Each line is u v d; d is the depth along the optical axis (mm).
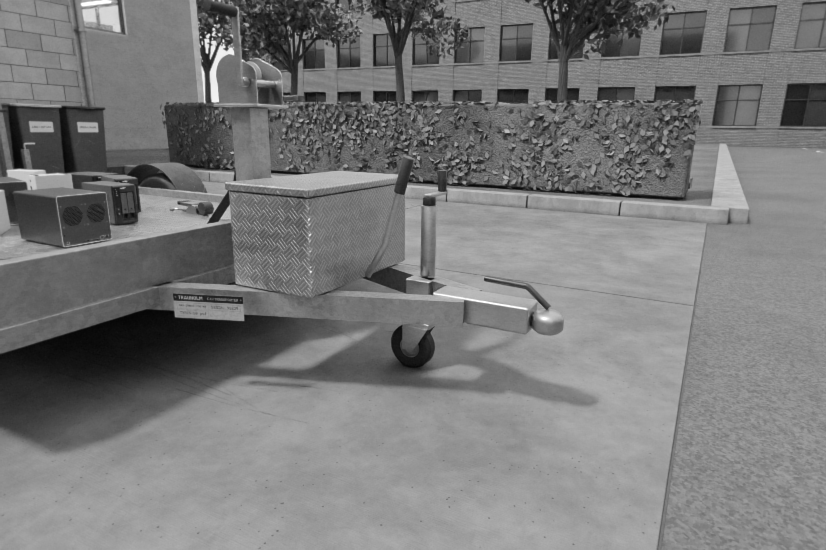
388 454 1349
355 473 1274
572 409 1581
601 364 1887
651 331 2205
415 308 1502
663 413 1569
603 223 4717
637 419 1533
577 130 5653
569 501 1192
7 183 2281
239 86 1686
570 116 5655
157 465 1293
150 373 1763
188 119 8159
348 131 6923
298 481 1242
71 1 7334
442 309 1493
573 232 4284
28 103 7044
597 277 2994
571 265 3248
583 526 1118
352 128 6889
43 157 6705
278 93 1762
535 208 5497
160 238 1582
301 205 1421
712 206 4894
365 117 6740
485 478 1264
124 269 1497
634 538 1088
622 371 1835
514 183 6054
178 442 1386
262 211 1487
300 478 1253
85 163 7159
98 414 1513
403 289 1795
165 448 1360
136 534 1077
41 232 1966
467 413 1548
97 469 1275
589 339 2109
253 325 2195
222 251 1792
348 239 1592
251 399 1607
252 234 1523
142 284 1551
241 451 1352
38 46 7059
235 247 1565
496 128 6014
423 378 1758
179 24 13512
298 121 7248
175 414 1518
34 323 1296
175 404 1572
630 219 4950
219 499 1179
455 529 1103
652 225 4657
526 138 5883
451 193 5884
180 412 1529
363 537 1077
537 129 5833
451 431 1456
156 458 1320
